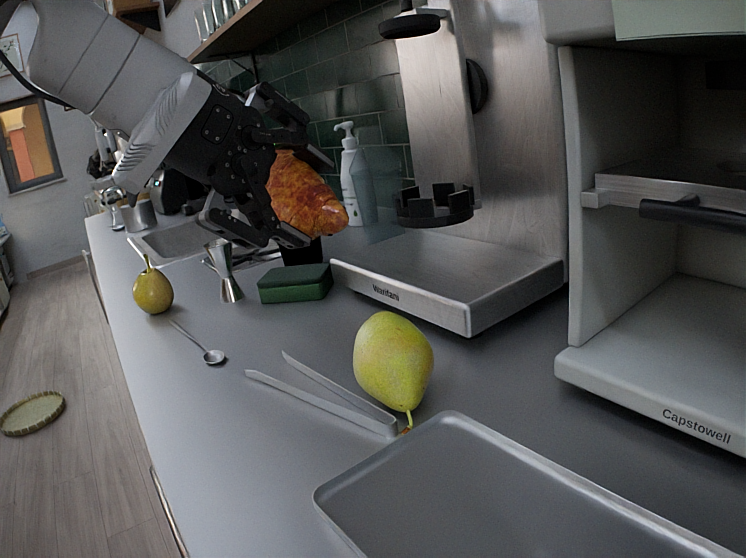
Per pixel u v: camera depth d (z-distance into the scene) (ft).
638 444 0.946
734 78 0.759
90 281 15.239
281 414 1.316
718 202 0.781
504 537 0.799
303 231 1.380
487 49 1.589
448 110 1.761
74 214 18.210
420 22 1.444
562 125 1.476
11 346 10.569
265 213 1.262
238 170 1.196
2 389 8.304
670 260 1.419
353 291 2.117
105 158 6.478
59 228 17.982
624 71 1.029
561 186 1.557
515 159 1.680
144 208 4.751
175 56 0.991
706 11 0.566
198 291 2.483
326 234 1.383
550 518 0.815
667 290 1.370
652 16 0.651
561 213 1.595
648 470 0.868
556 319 1.564
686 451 0.882
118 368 8.504
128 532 4.578
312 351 1.645
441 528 0.849
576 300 1.122
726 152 1.124
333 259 2.063
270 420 1.296
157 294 2.186
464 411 1.197
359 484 1.001
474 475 0.966
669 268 1.427
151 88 0.937
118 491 5.238
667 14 0.626
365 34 3.116
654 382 0.969
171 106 0.867
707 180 0.824
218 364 1.660
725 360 0.969
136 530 4.603
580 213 1.033
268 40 4.334
